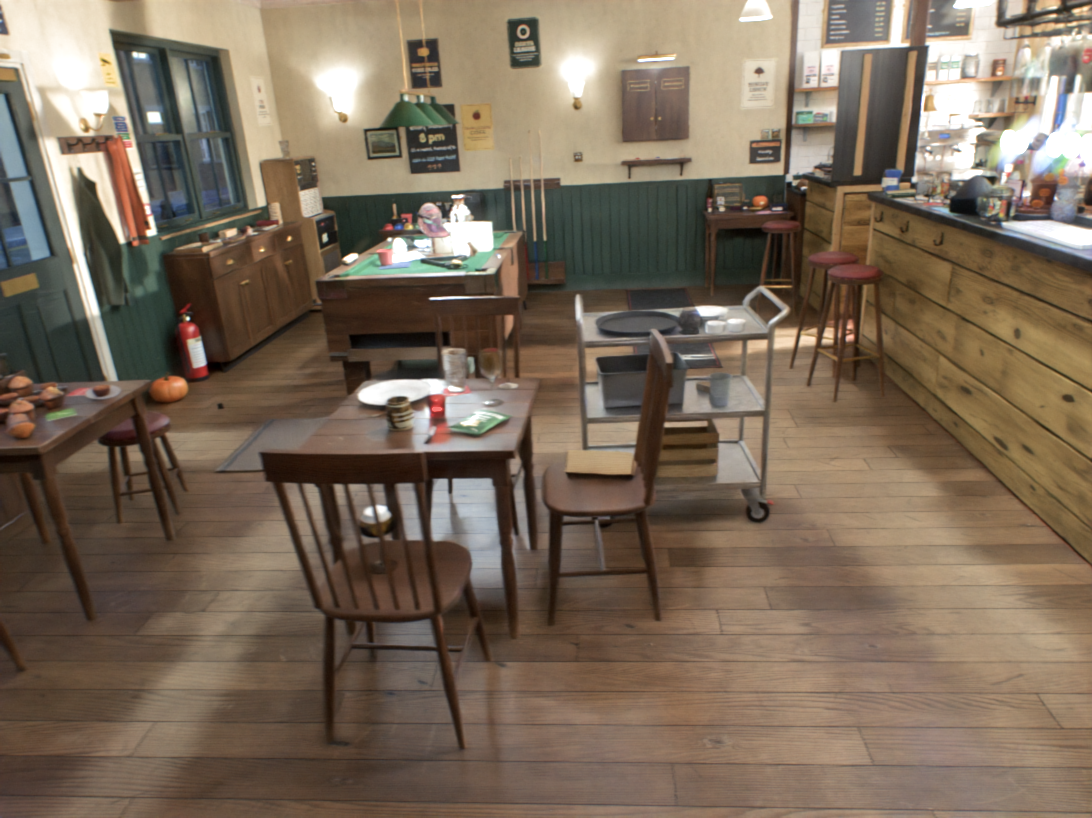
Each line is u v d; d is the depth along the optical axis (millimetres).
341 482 1848
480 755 2159
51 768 2197
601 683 2407
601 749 2157
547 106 7265
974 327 3719
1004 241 3317
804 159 7289
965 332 3815
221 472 4071
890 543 3080
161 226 5617
